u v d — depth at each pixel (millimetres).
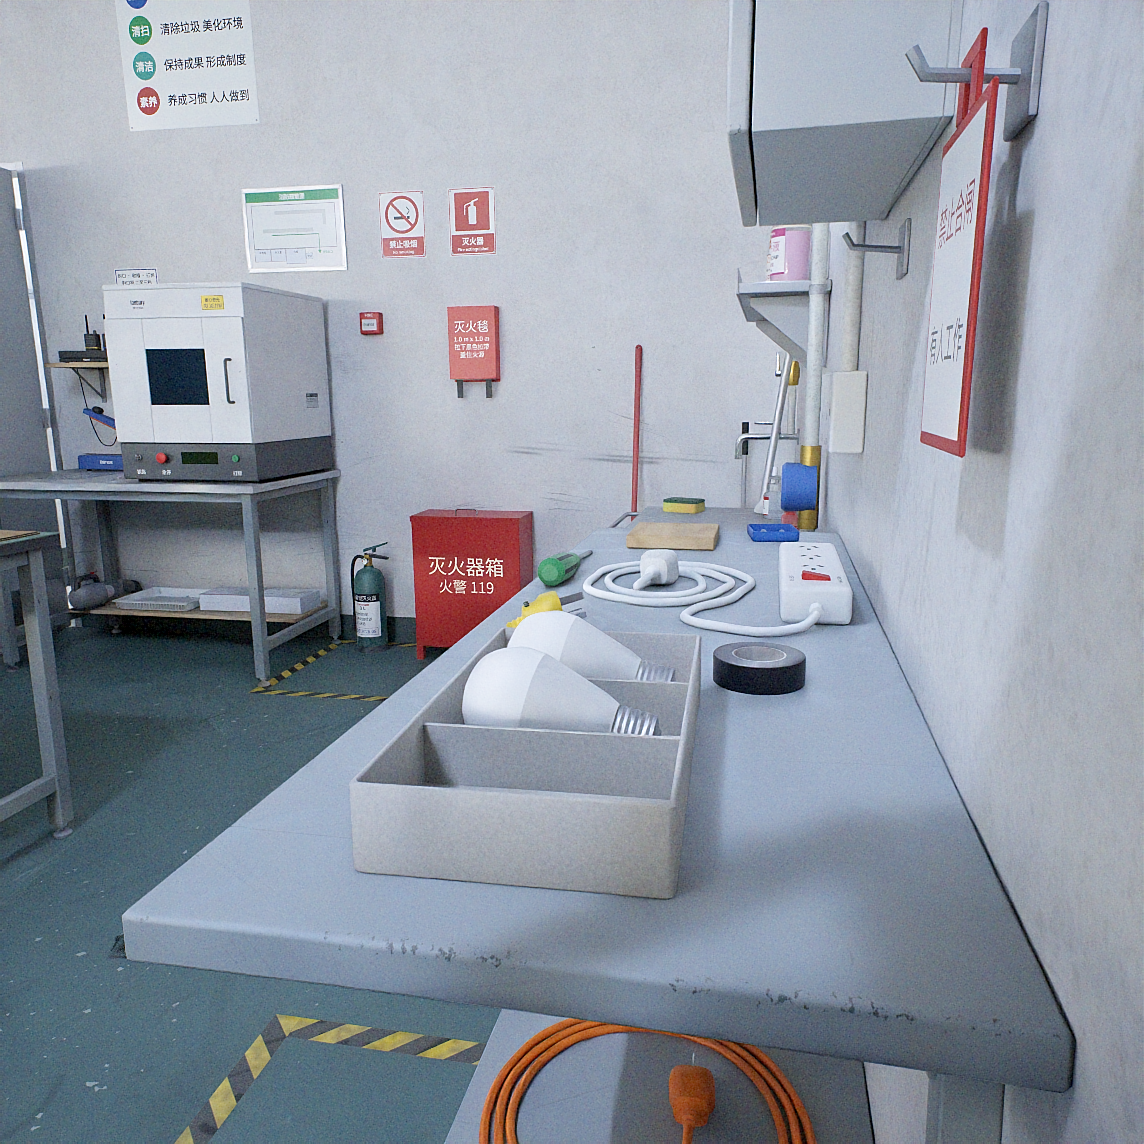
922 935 333
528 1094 786
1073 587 296
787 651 621
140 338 3325
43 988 1754
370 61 3617
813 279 1458
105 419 3931
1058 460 315
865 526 919
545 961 320
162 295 3291
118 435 3421
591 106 3472
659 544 1125
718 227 3456
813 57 541
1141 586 244
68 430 4228
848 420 954
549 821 358
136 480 3536
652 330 3580
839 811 429
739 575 942
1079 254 303
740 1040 307
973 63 370
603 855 356
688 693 475
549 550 3844
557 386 3703
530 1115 764
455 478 3872
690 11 3339
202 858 393
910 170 663
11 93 3966
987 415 420
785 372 2492
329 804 442
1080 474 293
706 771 474
